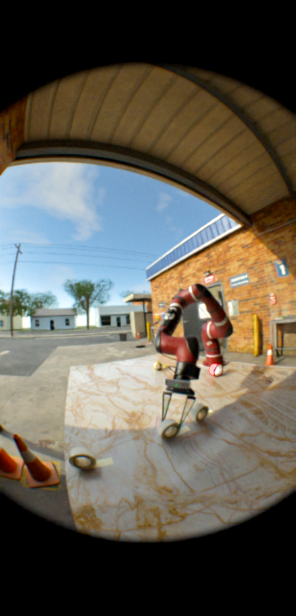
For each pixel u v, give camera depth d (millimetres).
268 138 578
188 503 86
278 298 2340
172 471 214
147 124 876
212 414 472
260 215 2434
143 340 8160
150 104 551
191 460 246
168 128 936
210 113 565
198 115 647
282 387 450
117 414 558
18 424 789
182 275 5476
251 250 2885
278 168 1051
